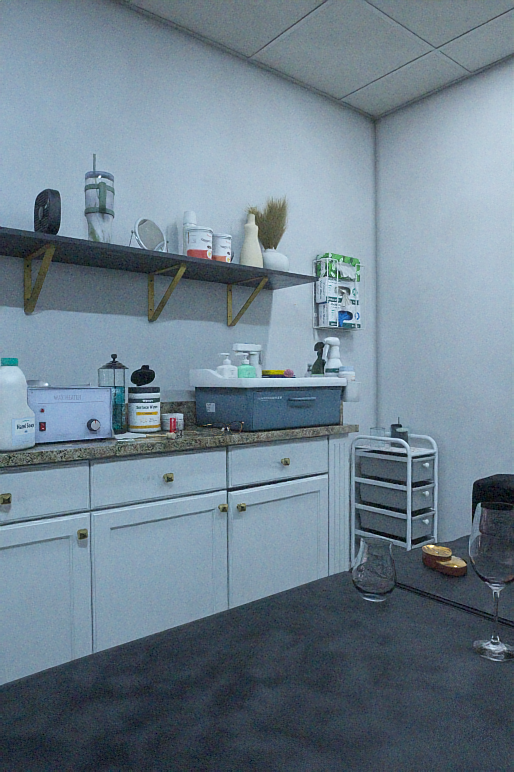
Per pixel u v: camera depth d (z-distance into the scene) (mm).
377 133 3062
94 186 1802
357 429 2217
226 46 2381
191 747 607
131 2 2078
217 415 2049
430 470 2719
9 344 1844
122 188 2102
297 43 2361
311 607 996
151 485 1650
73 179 1979
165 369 2230
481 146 2573
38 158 1898
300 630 899
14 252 1786
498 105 2502
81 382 2006
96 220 1813
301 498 2055
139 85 2142
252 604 1035
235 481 1854
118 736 626
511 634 892
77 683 747
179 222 2266
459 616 964
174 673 767
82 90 1995
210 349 2370
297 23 2216
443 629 900
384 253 3038
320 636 876
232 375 2134
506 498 1389
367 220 3035
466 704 685
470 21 2199
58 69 1937
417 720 654
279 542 1986
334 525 2171
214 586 1805
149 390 1899
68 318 1973
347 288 2832
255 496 1896
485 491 1434
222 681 744
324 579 1165
